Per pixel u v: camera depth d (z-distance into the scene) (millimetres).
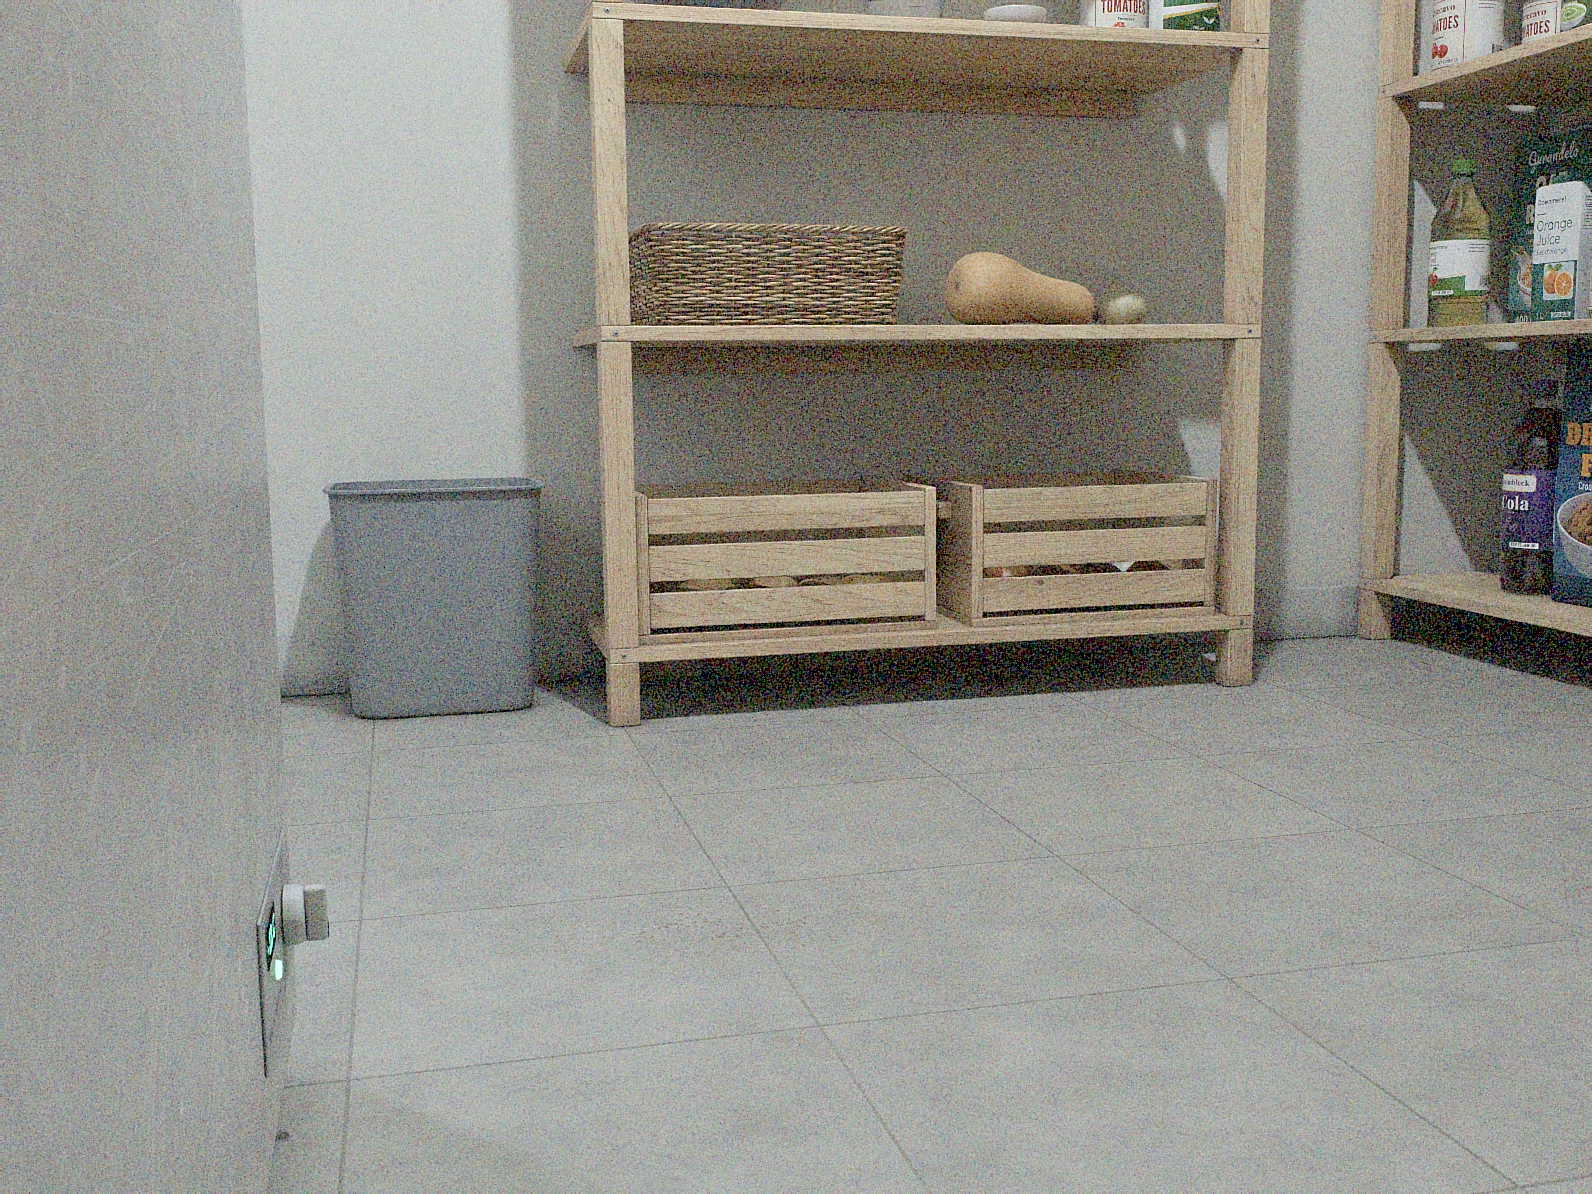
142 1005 450
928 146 2328
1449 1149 875
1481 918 1245
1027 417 2420
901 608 2069
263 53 2087
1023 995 1101
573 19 2180
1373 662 2358
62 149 392
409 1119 925
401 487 2173
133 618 464
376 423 2182
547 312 2221
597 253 1898
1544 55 2142
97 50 447
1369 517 2543
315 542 2182
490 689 2059
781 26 1916
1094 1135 896
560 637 2272
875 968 1154
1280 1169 855
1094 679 2250
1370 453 2533
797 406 2328
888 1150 881
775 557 2017
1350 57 2479
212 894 612
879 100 2280
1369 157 2509
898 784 1678
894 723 1976
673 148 2236
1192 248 2453
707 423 2297
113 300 454
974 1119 917
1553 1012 1061
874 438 2363
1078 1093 949
